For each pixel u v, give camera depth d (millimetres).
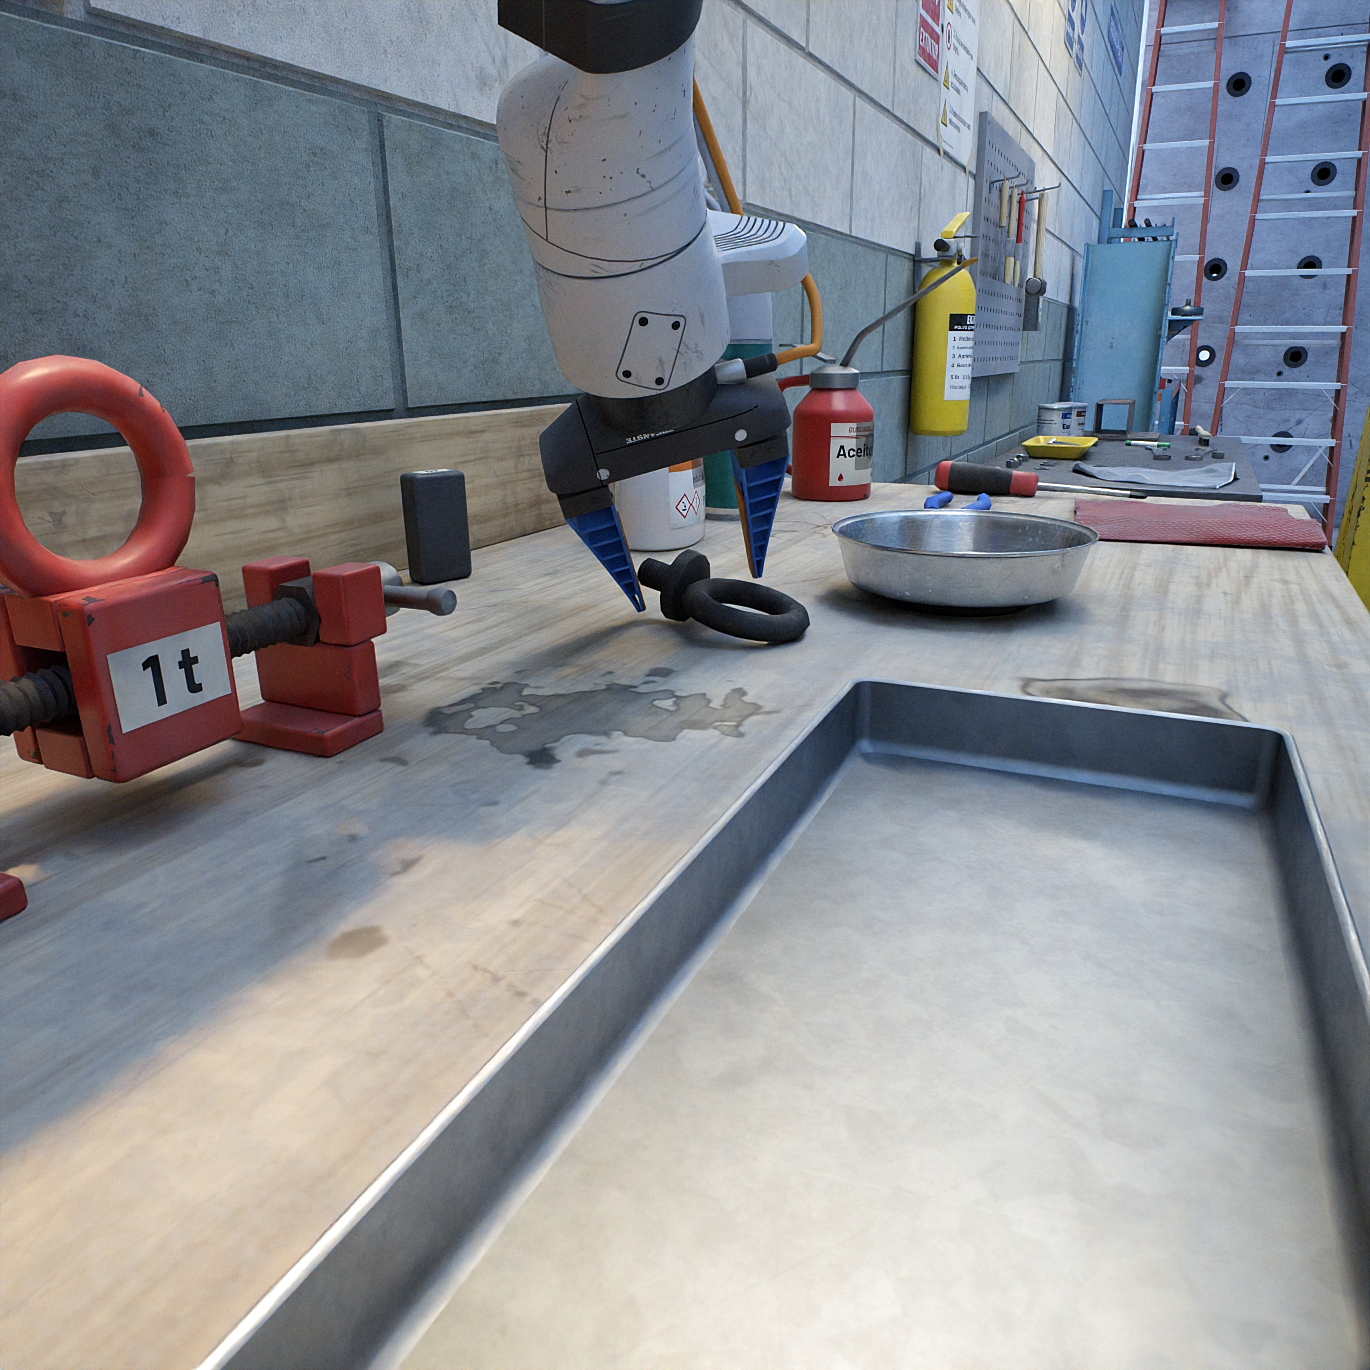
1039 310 2860
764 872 275
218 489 547
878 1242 160
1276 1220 162
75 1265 161
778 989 226
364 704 381
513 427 777
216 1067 208
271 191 574
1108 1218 164
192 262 535
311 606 372
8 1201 174
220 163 542
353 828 314
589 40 290
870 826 302
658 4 290
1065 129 3208
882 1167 176
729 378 441
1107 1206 166
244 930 258
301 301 604
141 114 497
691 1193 171
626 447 439
